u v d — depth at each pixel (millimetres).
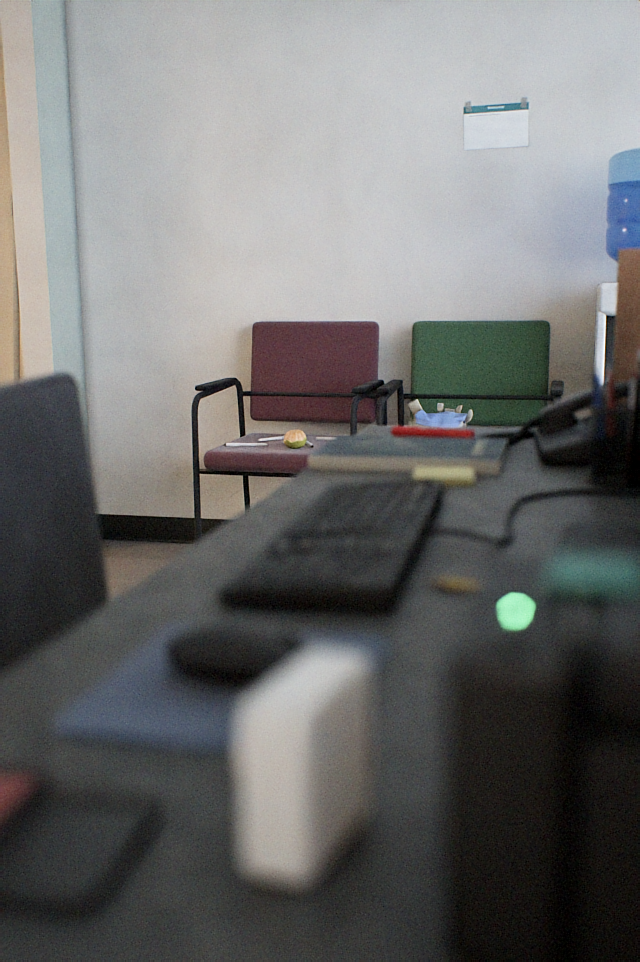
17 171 3711
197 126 3778
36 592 1053
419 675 685
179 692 654
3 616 967
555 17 3424
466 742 365
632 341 1727
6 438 1003
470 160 3572
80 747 585
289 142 3709
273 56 3666
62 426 1135
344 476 1388
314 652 498
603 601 396
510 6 3451
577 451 1433
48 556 1087
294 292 3806
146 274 3930
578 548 951
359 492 1182
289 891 444
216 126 3761
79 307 4002
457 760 368
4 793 503
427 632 768
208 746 578
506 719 360
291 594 821
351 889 445
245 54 3688
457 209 3613
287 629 779
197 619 805
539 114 3492
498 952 377
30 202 3721
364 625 786
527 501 1217
